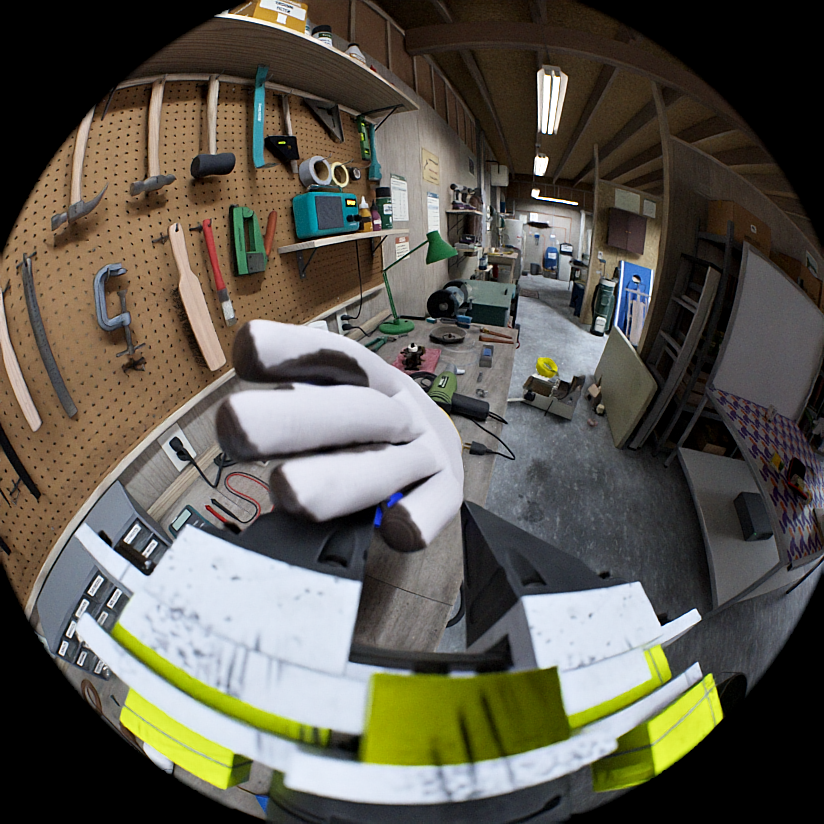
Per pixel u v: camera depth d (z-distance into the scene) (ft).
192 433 1.858
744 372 2.943
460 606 3.406
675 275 3.997
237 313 2.005
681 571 2.933
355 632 1.077
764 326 2.163
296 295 2.625
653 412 4.857
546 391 7.012
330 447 0.218
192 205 1.224
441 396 2.283
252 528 0.188
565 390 6.967
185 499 1.687
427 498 0.250
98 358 0.929
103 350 0.991
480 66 3.661
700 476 3.757
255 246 1.818
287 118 1.448
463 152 6.981
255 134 1.244
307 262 2.483
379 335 4.000
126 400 1.194
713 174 1.782
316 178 2.074
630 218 8.296
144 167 0.680
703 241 3.078
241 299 2.002
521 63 3.031
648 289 9.700
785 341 1.825
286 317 2.578
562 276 22.622
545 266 23.282
